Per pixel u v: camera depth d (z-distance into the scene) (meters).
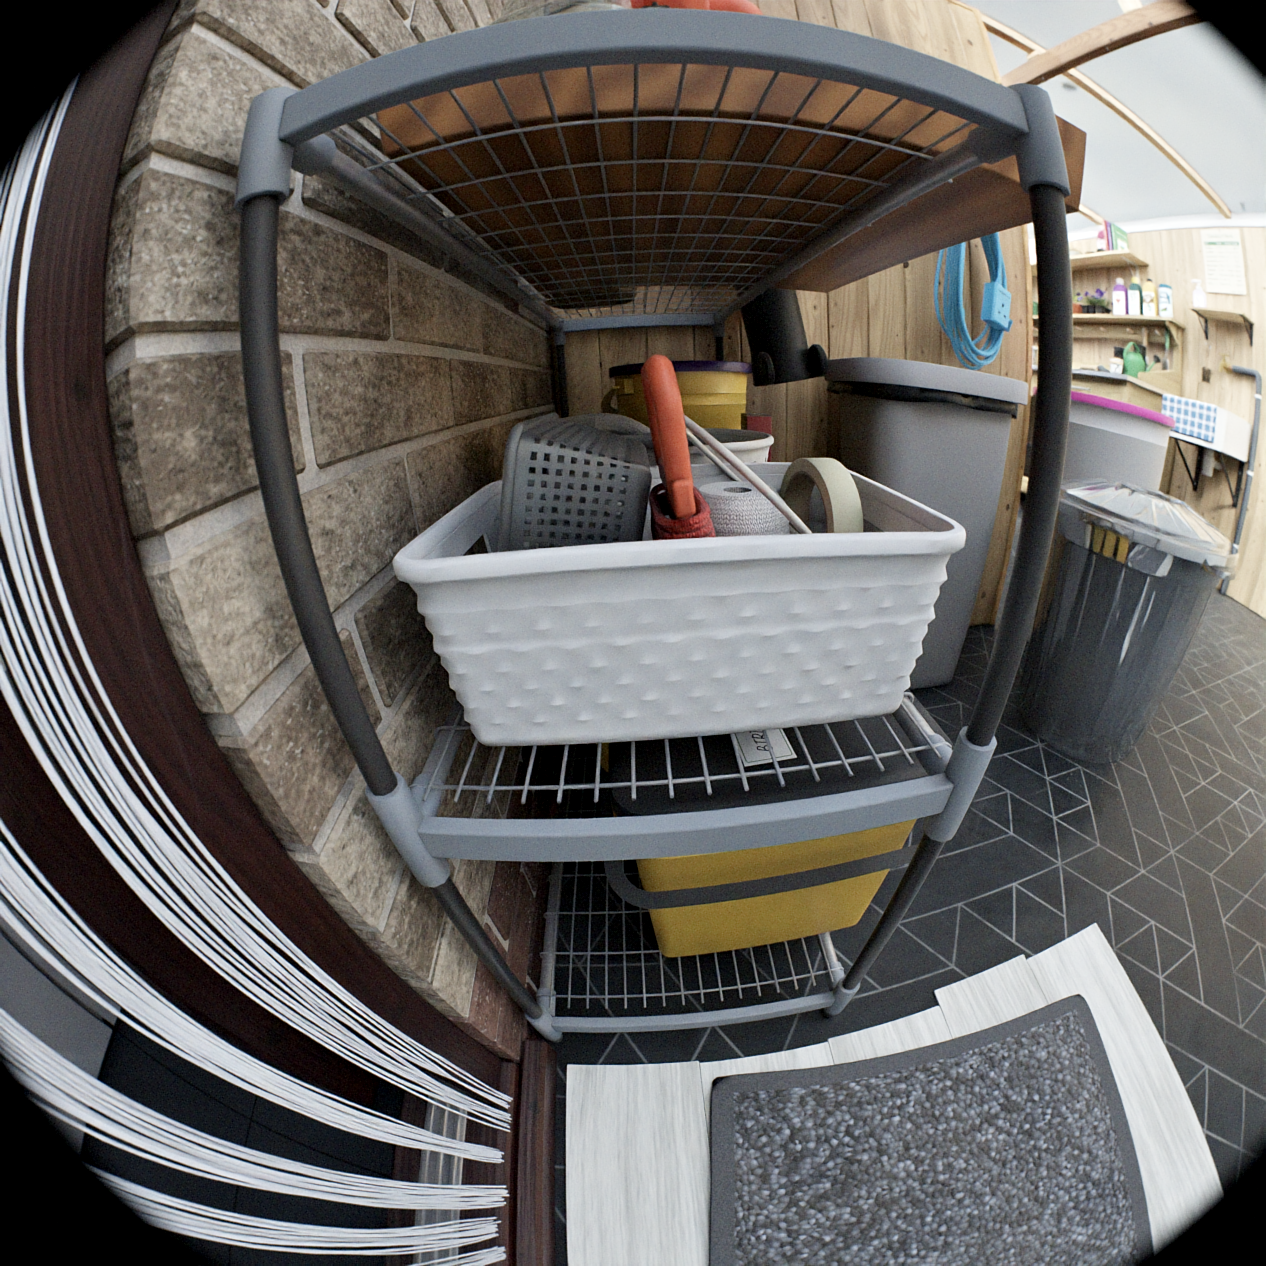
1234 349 1.005
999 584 1.221
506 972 0.317
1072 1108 0.212
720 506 0.355
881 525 0.333
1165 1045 0.215
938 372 0.665
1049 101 0.078
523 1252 0.145
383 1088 0.317
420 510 0.344
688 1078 0.375
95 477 0.078
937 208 0.246
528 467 0.242
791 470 0.391
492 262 0.480
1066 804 0.656
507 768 0.524
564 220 0.317
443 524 0.286
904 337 0.920
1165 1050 0.207
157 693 0.111
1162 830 0.530
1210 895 0.370
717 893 0.349
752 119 0.162
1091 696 0.693
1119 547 0.576
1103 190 1.205
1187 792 0.577
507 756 0.530
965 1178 0.191
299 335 0.177
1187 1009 0.238
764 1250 0.168
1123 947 0.382
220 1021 0.150
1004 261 0.817
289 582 0.160
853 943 0.522
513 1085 0.318
